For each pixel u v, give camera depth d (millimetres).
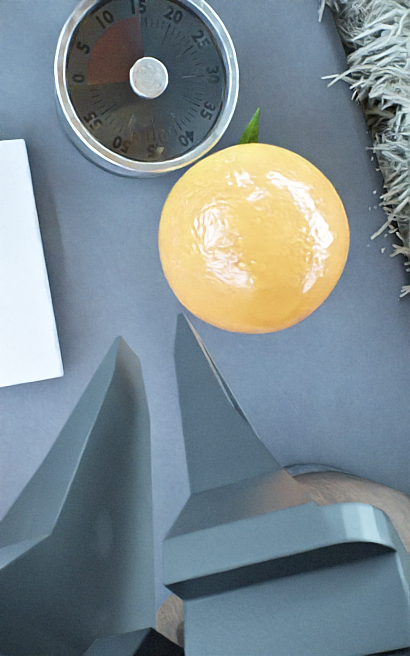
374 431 334
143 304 298
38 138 276
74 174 282
